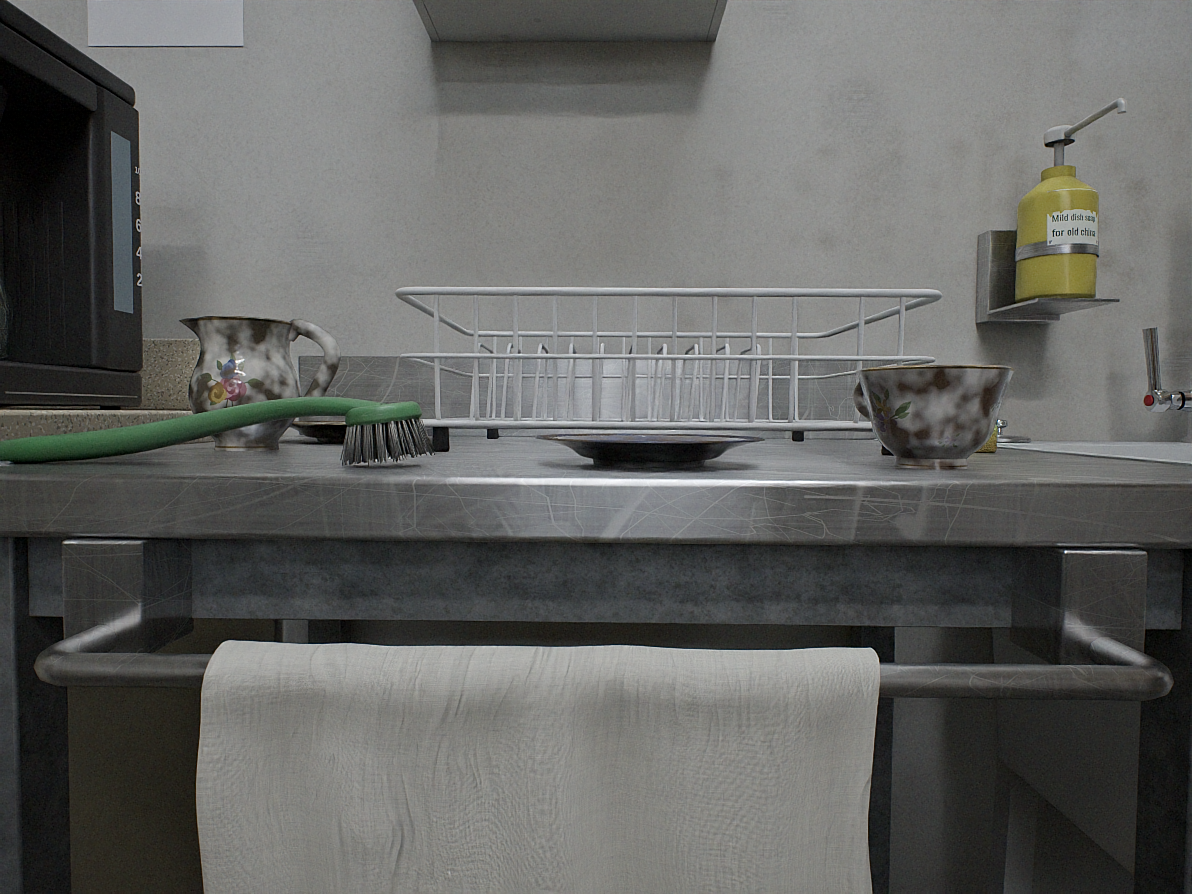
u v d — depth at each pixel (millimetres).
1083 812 671
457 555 408
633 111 965
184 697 761
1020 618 396
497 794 313
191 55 971
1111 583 359
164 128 975
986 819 995
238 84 972
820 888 316
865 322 734
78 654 324
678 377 882
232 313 984
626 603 408
